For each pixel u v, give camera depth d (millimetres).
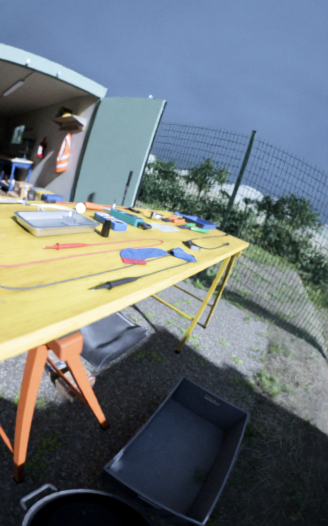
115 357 1166
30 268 335
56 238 500
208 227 1533
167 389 1066
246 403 1067
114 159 2819
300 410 1032
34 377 292
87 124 2942
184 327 1700
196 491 514
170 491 506
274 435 839
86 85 2369
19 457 317
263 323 2149
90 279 374
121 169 2811
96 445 647
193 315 1920
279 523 295
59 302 283
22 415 297
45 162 3792
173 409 935
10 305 236
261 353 1611
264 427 855
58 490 280
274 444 777
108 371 1068
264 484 538
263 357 1562
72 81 2163
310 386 1236
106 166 2896
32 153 4149
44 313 251
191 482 556
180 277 551
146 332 1501
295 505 373
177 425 845
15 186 3807
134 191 2807
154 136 2557
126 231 767
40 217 586
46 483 285
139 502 423
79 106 3019
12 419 590
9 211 582
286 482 527
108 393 932
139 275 455
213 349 1523
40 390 794
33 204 727
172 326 1666
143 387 1036
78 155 3139
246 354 1555
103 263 454
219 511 418
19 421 304
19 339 197
